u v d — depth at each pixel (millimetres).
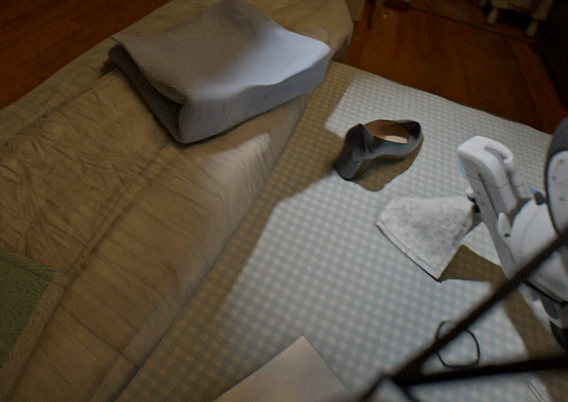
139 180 405
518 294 257
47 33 1967
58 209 379
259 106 490
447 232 323
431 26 1779
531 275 66
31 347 227
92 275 301
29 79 1607
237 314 342
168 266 307
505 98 1163
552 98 1084
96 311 270
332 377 243
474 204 300
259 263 401
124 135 483
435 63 1472
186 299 321
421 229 361
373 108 638
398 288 323
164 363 297
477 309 70
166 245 327
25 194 398
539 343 199
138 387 273
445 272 320
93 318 264
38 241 343
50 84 698
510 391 174
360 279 350
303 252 403
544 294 151
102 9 2193
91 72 703
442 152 503
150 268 306
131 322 261
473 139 294
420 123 575
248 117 479
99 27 2004
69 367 222
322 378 245
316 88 716
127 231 341
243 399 242
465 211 307
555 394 152
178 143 462
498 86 1240
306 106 624
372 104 649
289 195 495
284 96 507
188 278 324
